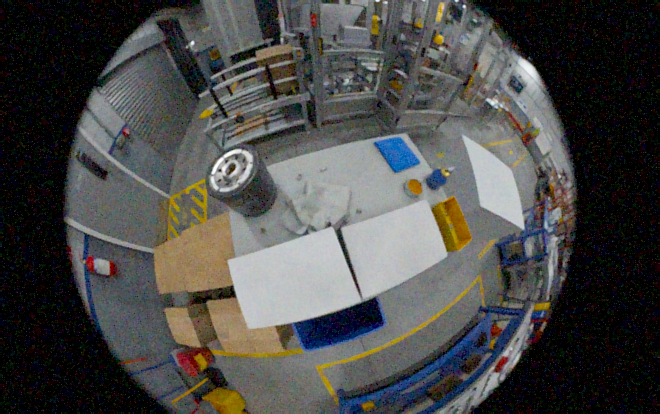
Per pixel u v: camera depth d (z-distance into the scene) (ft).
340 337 2.055
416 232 1.388
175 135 6.121
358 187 1.779
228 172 1.280
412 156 1.884
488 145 5.940
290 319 1.074
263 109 4.183
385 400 1.676
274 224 1.659
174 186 5.457
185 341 1.710
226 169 1.212
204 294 3.411
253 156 1.201
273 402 2.136
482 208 1.543
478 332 2.075
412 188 1.683
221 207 4.914
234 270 1.232
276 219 1.679
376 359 2.946
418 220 1.431
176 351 2.013
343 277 1.195
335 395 2.381
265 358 3.055
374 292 1.216
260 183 1.276
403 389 1.799
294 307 1.114
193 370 1.605
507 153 5.869
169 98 4.994
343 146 2.008
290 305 1.121
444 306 3.343
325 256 1.264
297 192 1.785
